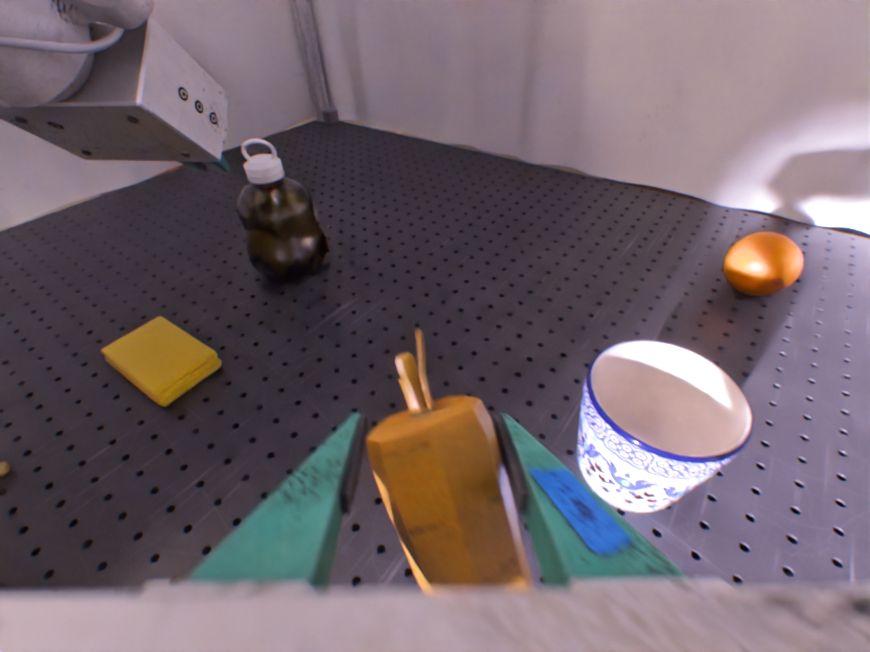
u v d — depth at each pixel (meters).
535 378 0.407
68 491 0.337
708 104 0.602
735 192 0.631
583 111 0.712
